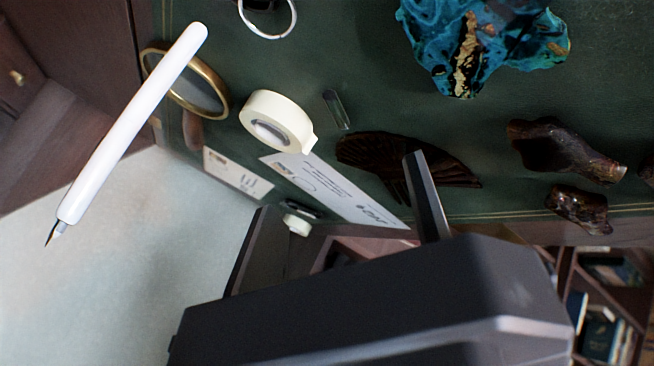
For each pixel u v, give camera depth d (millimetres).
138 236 877
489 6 106
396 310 73
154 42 243
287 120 236
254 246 136
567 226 219
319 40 170
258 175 470
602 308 1302
